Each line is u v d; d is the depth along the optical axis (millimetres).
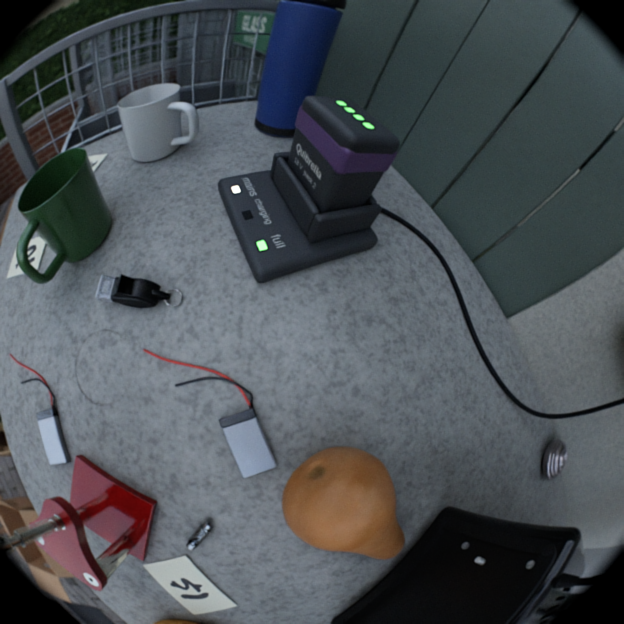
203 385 153
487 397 207
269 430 152
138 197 197
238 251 201
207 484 125
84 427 110
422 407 186
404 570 101
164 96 193
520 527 71
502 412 205
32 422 88
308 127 152
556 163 140
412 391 190
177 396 144
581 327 167
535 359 238
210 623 56
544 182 165
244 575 96
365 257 234
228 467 134
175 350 157
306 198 181
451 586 64
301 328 188
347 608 89
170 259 182
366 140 130
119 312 153
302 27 145
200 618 57
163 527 99
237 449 136
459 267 272
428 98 231
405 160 315
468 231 286
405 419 178
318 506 91
